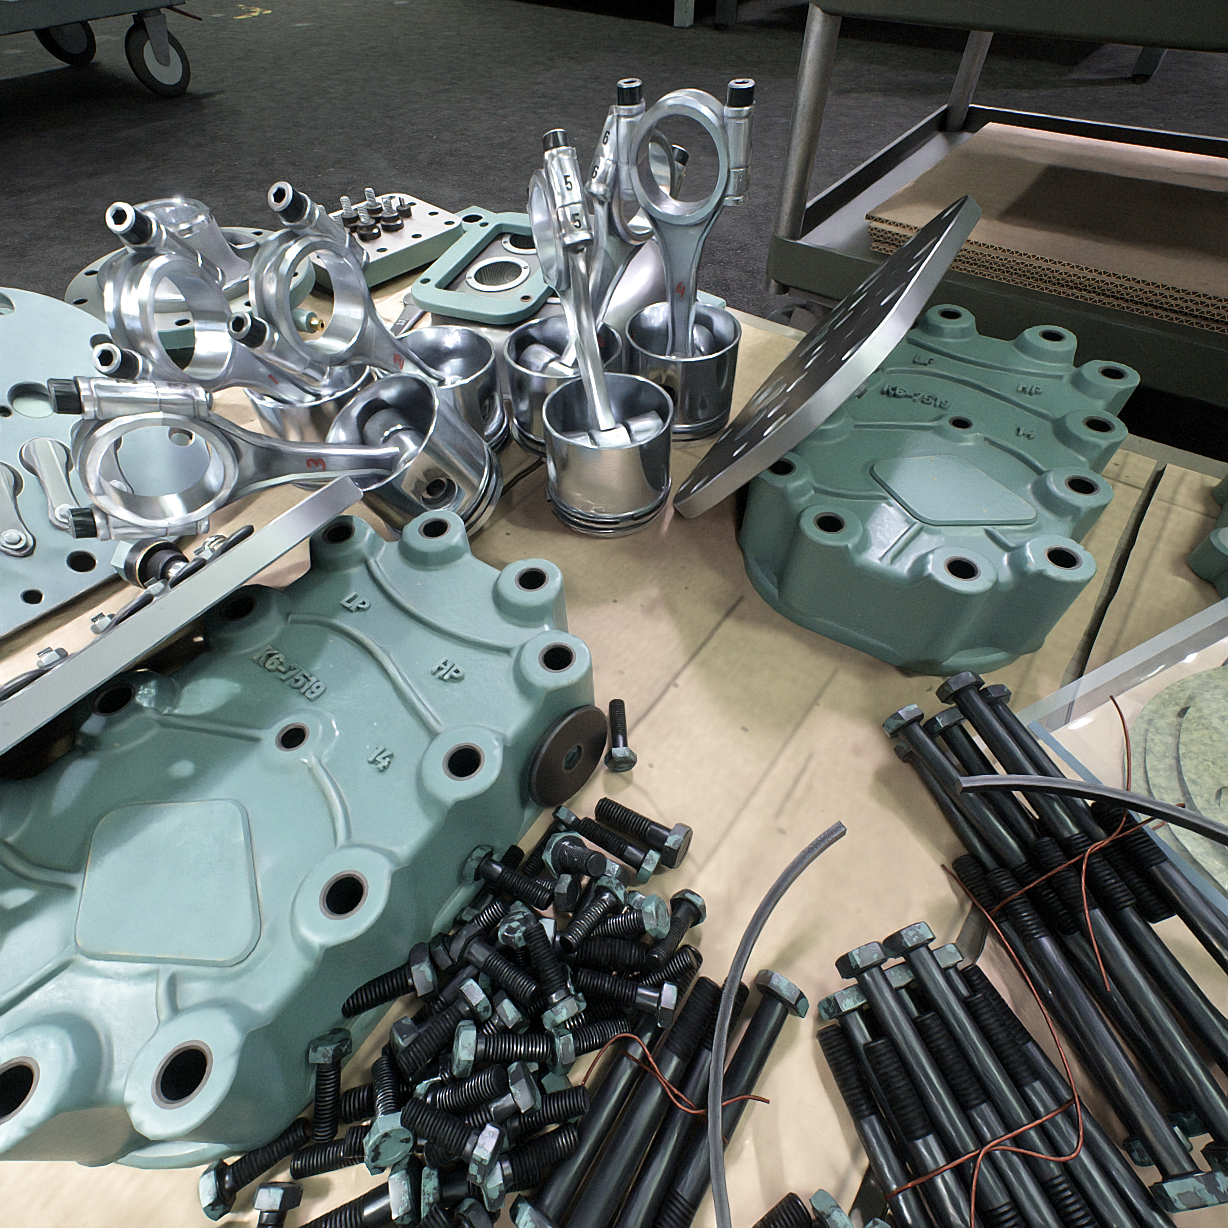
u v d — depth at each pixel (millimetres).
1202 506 414
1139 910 245
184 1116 183
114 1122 206
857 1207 222
